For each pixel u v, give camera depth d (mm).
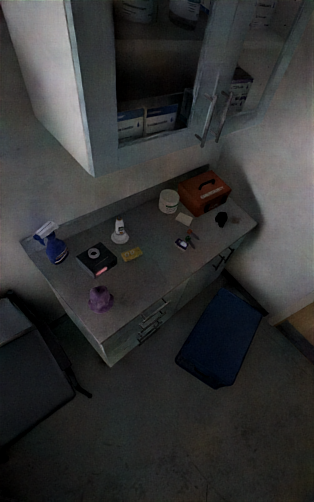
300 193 1392
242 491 1552
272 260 1815
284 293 1914
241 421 1756
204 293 2193
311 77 1075
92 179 1000
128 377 1677
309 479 1703
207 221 1444
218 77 700
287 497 1610
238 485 1562
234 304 1872
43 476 1318
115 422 1531
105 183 1068
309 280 1678
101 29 417
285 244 1655
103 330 967
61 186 918
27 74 582
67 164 870
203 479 1522
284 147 1316
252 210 1693
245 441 1699
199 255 1300
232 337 1729
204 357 1598
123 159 664
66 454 1389
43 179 846
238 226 1504
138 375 1702
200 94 697
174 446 1561
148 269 1165
